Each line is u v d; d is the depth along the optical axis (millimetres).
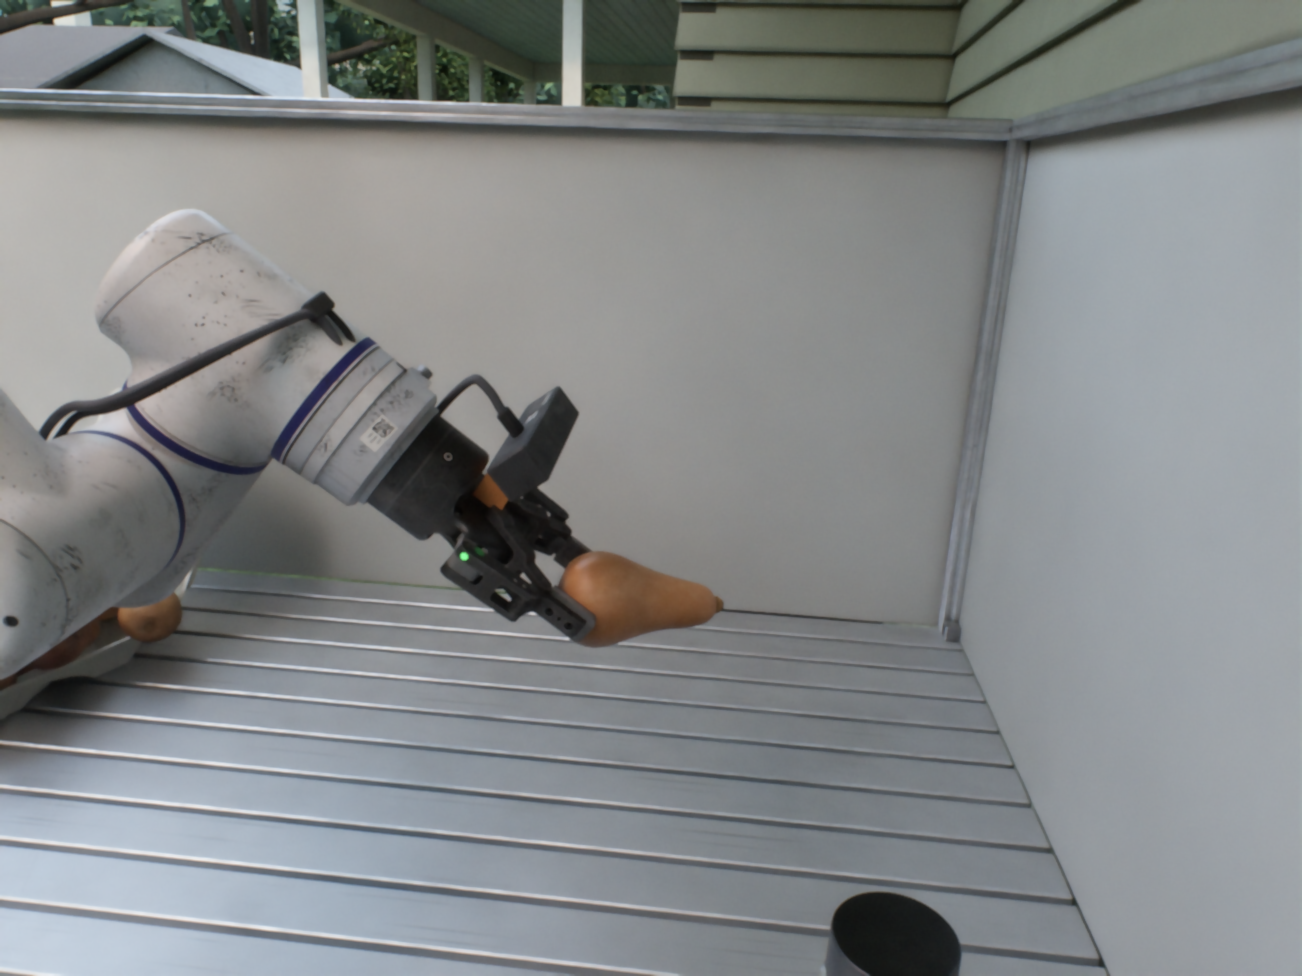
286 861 726
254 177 1095
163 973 620
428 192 1078
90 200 1124
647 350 1105
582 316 1101
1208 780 534
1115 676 672
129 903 678
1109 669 683
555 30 6668
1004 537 973
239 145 1086
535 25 6491
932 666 1067
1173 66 974
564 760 872
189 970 623
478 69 7059
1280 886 460
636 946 657
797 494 1137
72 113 1096
